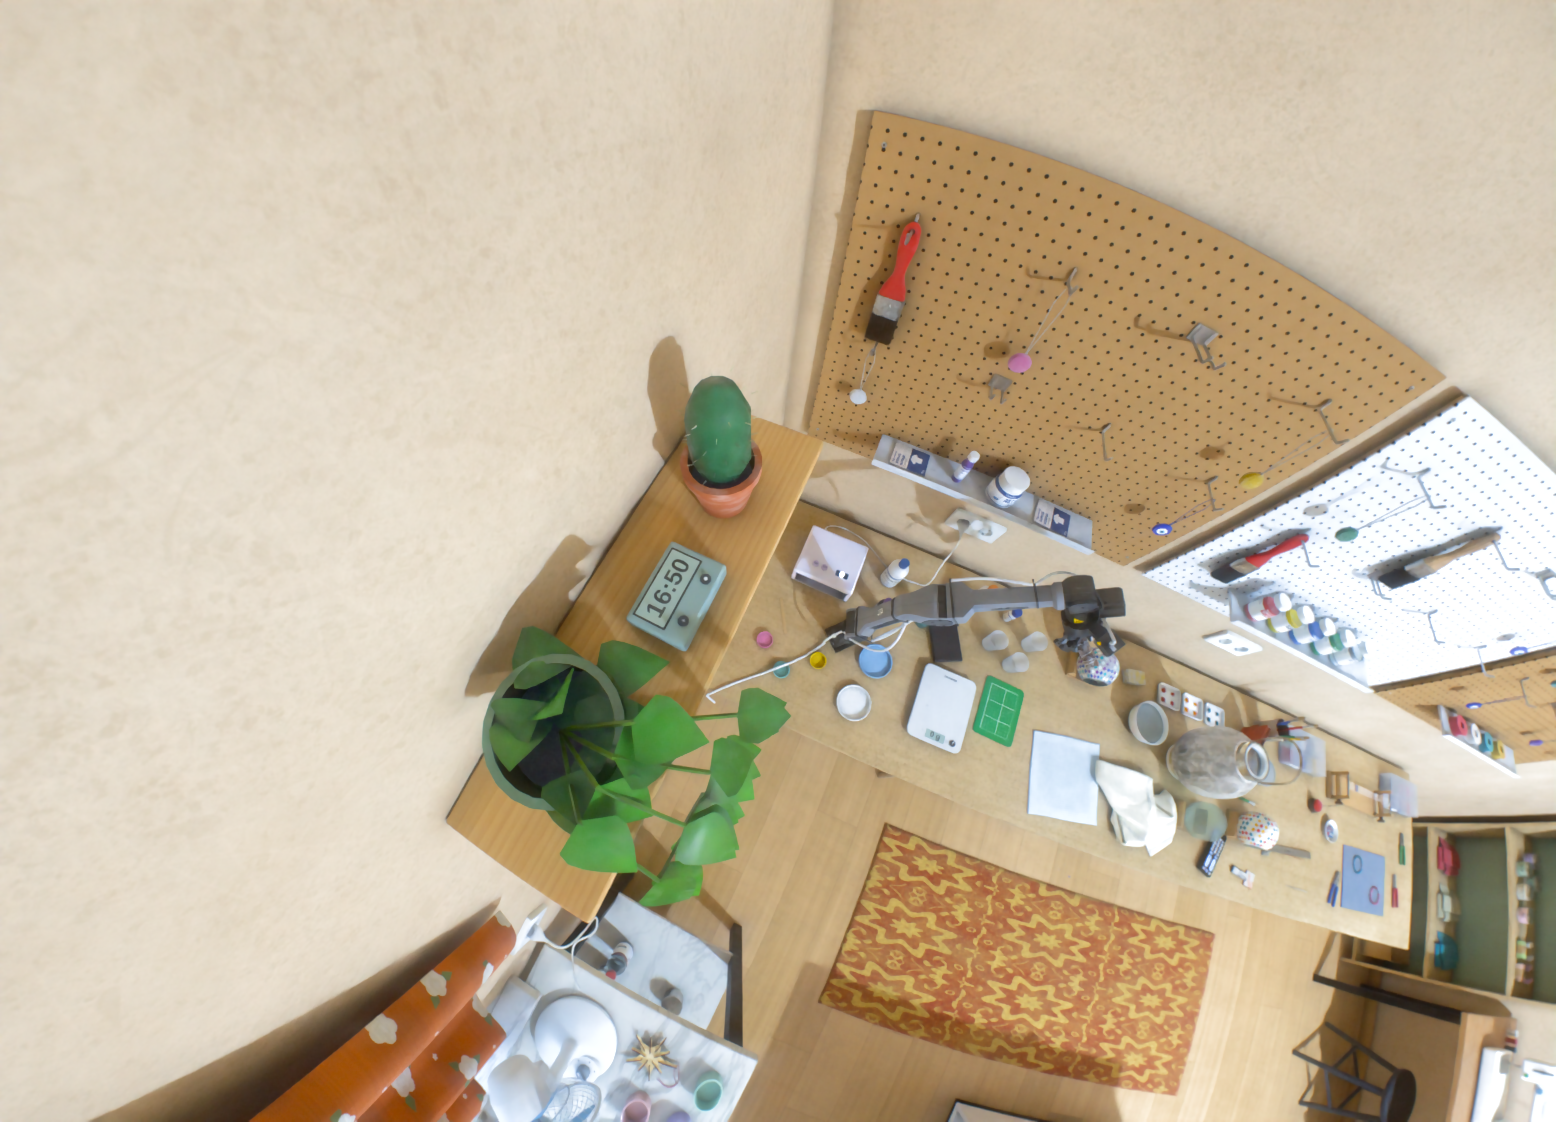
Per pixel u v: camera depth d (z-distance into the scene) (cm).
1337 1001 98.7
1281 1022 101.7
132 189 6.7
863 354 81.6
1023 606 74.3
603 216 25.9
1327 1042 90.7
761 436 54.4
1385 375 34.3
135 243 7.4
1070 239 47.7
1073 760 103.7
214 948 14.6
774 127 40.5
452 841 37.3
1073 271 50.5
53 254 5.6
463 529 26.3
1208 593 85.0
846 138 51.8
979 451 88.3
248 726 15.8
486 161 17.0
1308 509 55.2
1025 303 58.3
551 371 28.2
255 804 16.7
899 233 58.7
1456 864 84.1
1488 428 27.5
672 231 33.6
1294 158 27.4
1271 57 22.2
